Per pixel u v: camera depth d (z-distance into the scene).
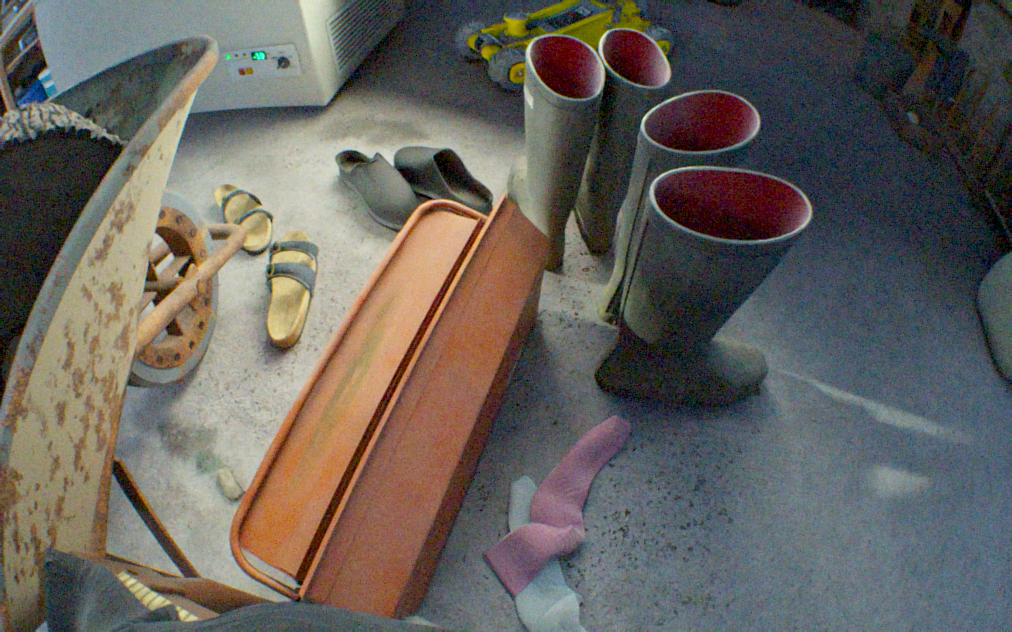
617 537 0.624
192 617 0.181
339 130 1.107
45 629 0.406
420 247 0.630
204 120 1.173
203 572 0.557
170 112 0.289
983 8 0.807
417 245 0.632
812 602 0.558
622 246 0.649
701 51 1.472
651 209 0.425
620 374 0.688
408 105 1.169
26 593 0.136
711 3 1.857
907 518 0.616
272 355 0.758
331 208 0.949
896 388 0.757
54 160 0.213
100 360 0.300
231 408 0.702
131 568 0.221
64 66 0.885
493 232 0.572
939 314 0.868
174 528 0.586
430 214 0.665
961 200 1.171
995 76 0.975
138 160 0.261
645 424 0.717
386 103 1.176
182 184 1.007
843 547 0.601
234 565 0.570
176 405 0.697
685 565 0.601
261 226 0.900
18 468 0.160
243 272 0.853
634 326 0.566
